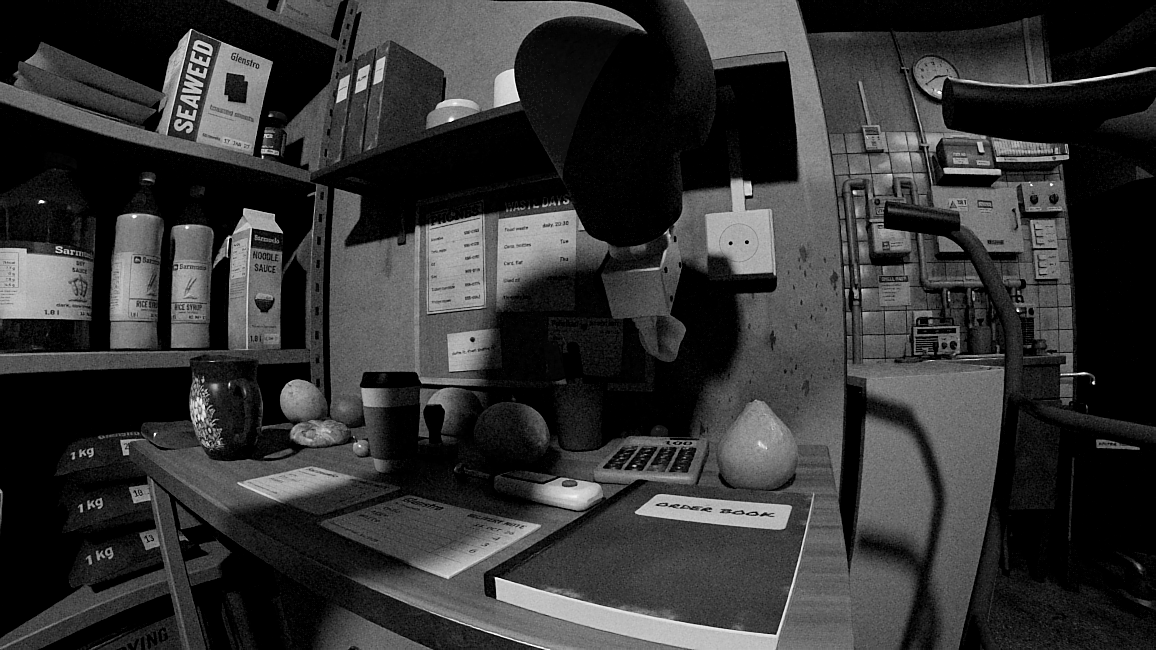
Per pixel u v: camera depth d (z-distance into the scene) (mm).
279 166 851
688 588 220
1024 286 1483
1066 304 1429
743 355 640
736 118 597
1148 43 1530
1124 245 2157
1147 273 1915
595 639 199
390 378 480
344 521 335
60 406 716
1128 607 1053
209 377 464
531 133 662
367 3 1005
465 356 818
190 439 521
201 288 749
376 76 727
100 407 787
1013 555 1357
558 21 352
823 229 594
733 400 645
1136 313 2100
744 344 640
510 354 782
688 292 673
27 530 615
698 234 667
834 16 1736
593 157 380
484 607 229
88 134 505
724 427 650
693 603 205
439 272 844
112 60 754
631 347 695
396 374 483
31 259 471
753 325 635
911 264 1777
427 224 860
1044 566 1161
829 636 177
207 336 772
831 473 444
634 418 705
